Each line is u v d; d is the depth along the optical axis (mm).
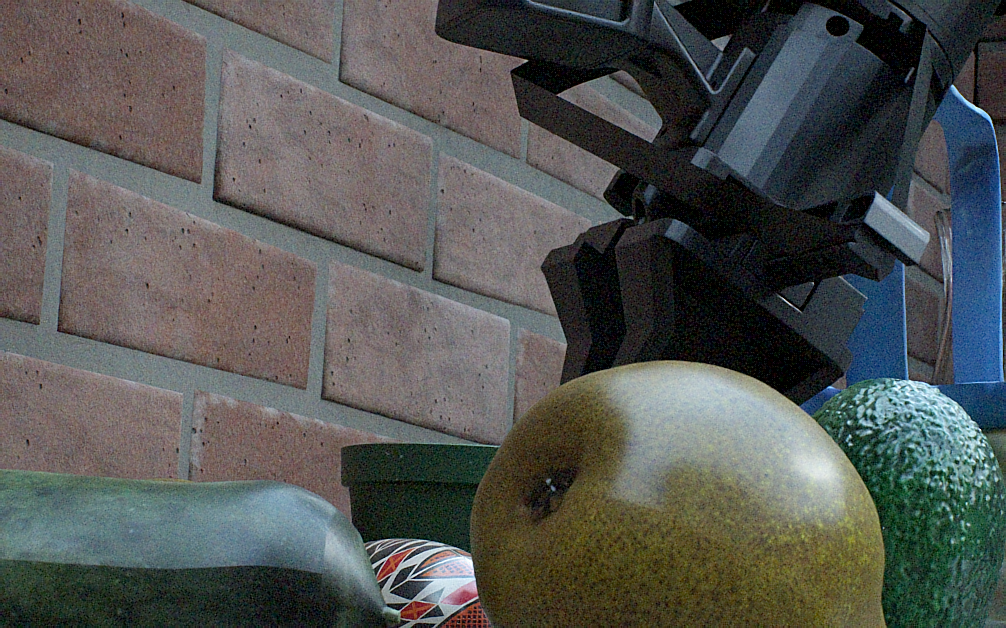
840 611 506
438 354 1371
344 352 1275
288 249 1230
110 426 1089
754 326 688
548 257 737
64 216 1060
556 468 511
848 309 681
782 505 499
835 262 652
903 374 861
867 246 636
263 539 562
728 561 493
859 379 866
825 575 503
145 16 1112
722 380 519
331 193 1261
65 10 1056
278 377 1218
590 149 714
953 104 985
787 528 498
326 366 1262
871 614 522
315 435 1248
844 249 637
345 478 1154
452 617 806
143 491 575
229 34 1180
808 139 698
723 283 674
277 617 559
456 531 1118
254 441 1194
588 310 715
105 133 1082
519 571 505
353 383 1284
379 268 1316
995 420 856
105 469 1086
